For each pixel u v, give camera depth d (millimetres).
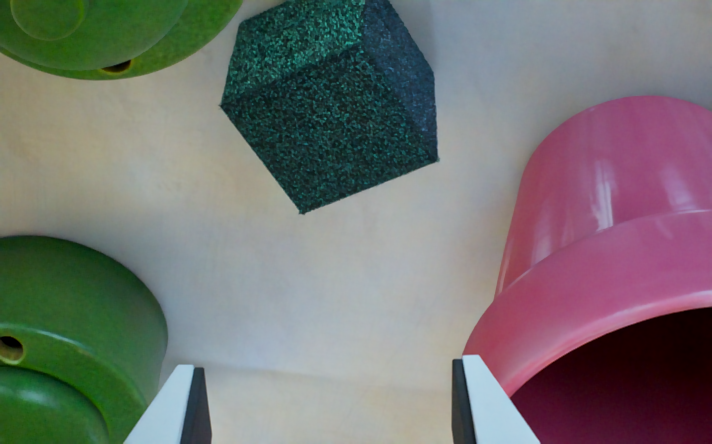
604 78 404
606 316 306
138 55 336
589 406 424
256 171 438
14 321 427
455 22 391
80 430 434
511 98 412
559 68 402
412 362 508
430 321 490
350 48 342
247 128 360
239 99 355
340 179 373
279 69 354
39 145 432
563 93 409
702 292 299
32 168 440
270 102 353
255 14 391
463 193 442
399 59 370
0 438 430
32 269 448
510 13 388
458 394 208
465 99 413
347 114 355
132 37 308
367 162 368
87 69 320
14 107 420
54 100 417
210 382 522
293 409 533
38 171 441
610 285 312
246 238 461
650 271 309
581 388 428
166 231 460
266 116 357
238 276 476
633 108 398
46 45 309
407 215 450
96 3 298
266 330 497
